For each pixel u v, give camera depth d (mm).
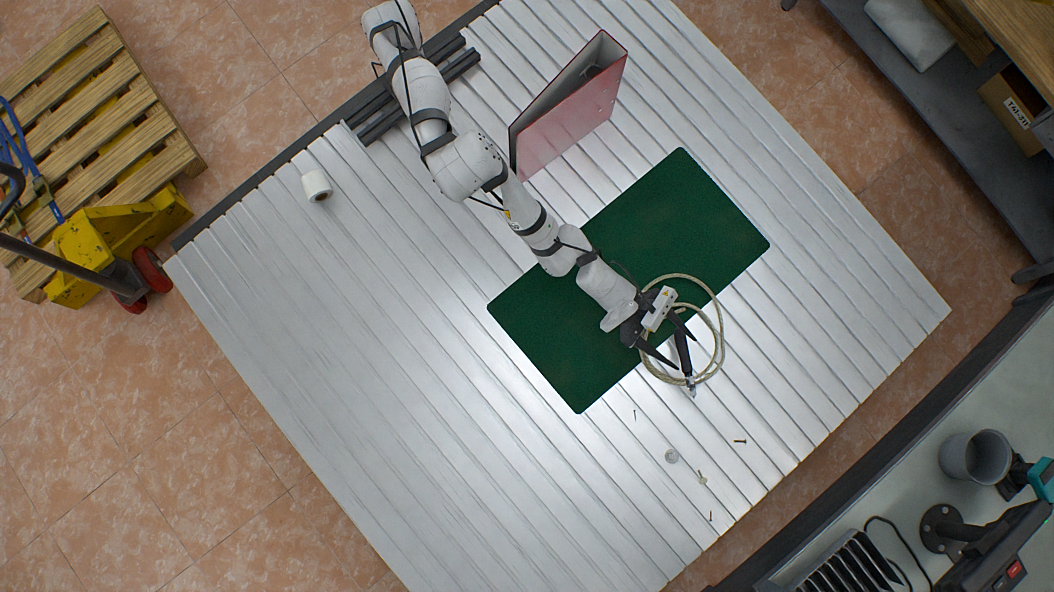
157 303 2551
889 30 2451
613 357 1751
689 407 1736
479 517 1690
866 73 2725
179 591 2379
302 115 2674
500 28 1899
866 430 2492
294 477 2453
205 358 2519
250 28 2737
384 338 1759
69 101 2563
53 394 2490
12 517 2409
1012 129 2450
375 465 1708
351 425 1723
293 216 1809
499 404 1735
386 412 1729
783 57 2731
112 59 2614
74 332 2530
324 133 1846
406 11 1509
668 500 1699
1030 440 1599
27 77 2582
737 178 1834
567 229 1543
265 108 2679
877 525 1566
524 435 1723
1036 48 1887
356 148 1840
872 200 2636
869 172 2655
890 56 2523
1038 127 2040
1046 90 1876
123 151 2528
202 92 2690
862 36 2535
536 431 1725
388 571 2403
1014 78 2515
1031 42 1890
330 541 2418
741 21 2755
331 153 1837
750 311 1777
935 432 1602
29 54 2724
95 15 2626
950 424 1605
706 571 2409
